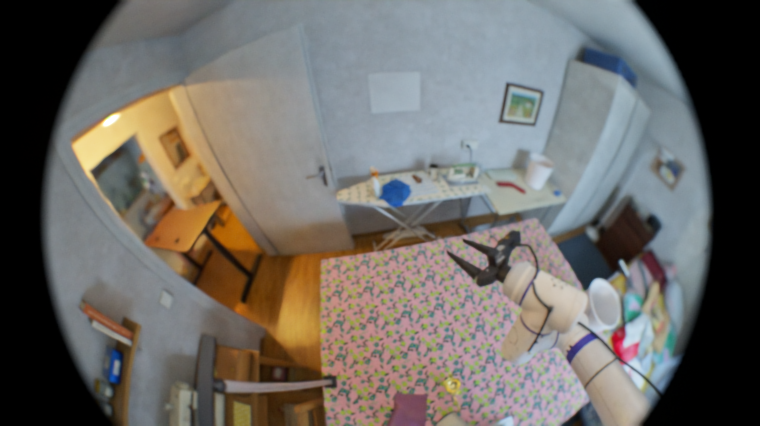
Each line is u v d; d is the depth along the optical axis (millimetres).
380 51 937
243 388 210
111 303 230
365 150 1461
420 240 2091
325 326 842
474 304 846
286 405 702
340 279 1031
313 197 1520
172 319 569
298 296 1716
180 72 612
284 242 1907
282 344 1364
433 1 679
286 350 1326
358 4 690
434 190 1342
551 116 1268
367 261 1104
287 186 1413
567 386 392
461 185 1364
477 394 531
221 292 1726
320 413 691
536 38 754
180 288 691
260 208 1540
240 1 489
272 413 651
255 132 1059
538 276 305
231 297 1688
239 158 1170
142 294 426
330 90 1092
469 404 506
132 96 318
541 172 1308
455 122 1346
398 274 1026
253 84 833
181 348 548
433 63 1009
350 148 1432
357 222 2035
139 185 2619
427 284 965
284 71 823
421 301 901
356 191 1411
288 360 1261
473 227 2118
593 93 714
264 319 1531
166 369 384
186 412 261
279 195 1465
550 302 256
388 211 1974
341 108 1196
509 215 2218
